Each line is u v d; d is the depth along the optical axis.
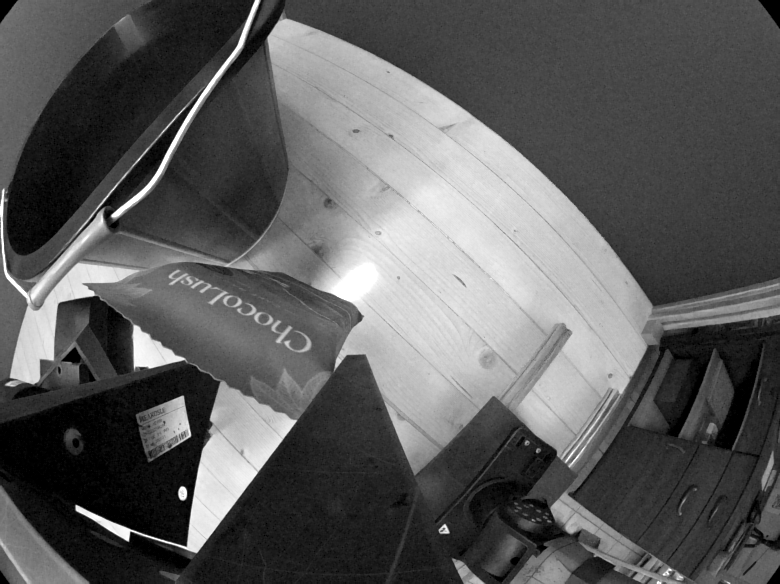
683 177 0.195
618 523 0.667
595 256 0.376
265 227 0.335
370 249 0.368
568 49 0.198
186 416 0.080
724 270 0.201
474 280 0.366
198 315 0.072
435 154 0.389
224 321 0.075
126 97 0.223
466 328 0.358
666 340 1.120
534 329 0.360
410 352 0.352
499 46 0.259
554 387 0.350
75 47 0.141
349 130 0.391
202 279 0.086
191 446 0.079
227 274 0.109
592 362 0.355
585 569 0.115
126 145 0.271
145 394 0.063
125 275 0.355
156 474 0.058
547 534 0.173
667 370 1.074
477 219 0.377
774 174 0.075
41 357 0.323
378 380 0.347
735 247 0.170
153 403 0.065
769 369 0.375
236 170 0.207
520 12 0.196
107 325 0.145
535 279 0.368
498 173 0.388
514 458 0.302
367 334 0.354
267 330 0.080
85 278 0.351
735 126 0.095
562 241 0.377
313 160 0.383
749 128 0.079
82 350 0.111
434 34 0.303
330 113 0.396
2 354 0.265
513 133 0.372
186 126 0.101
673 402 0.907
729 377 0.704
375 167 0.383
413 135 0.392
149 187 0.098
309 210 0.373
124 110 0.234
